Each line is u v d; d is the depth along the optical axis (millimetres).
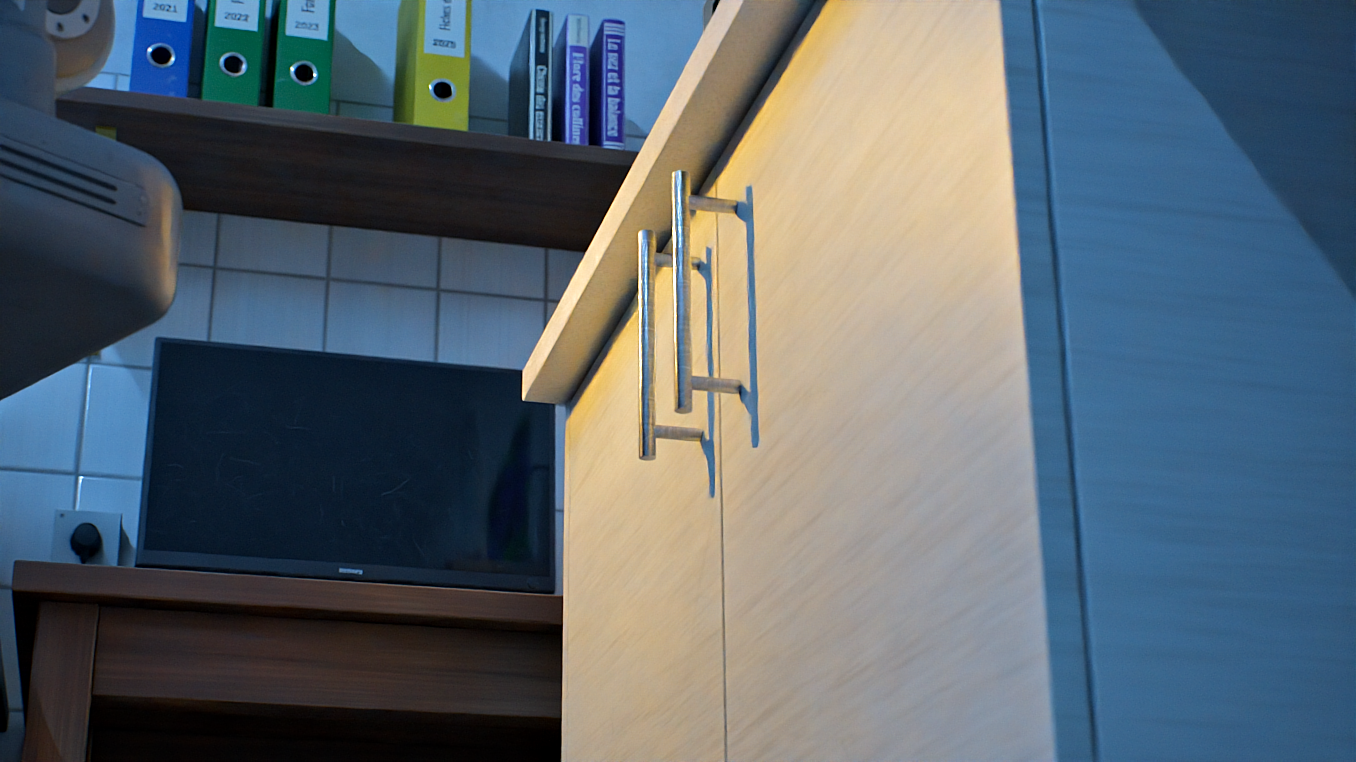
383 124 2617
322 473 2528
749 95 1385
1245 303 957
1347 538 926
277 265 2807
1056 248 945
